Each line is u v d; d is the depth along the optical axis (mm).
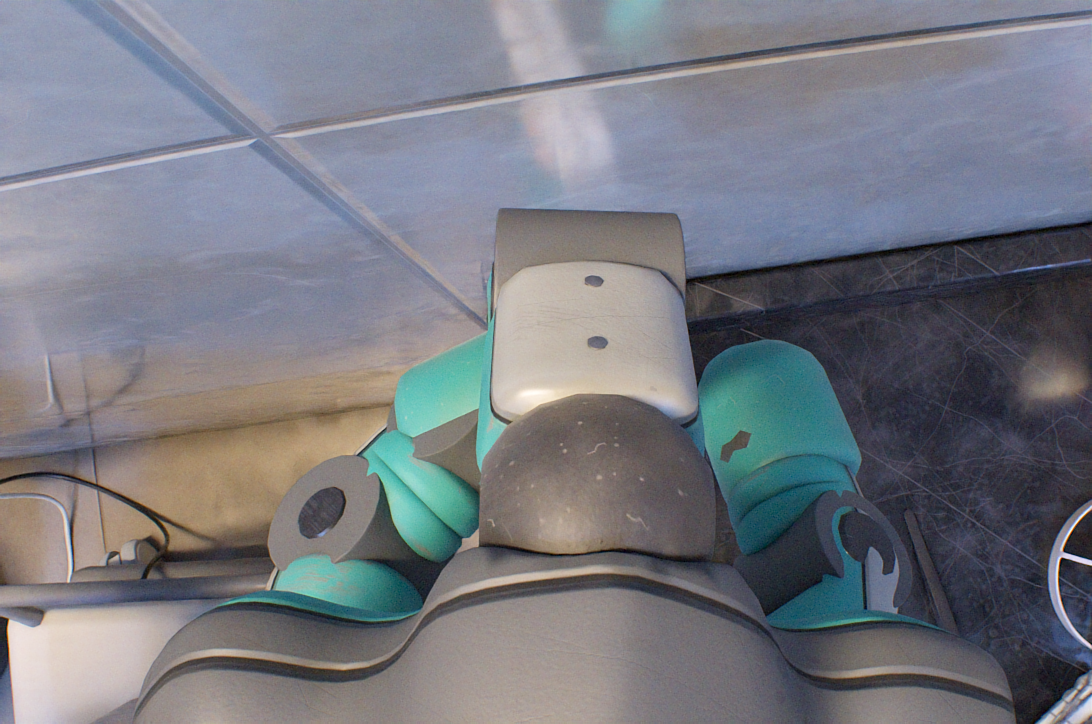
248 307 432
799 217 405
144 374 627
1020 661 623
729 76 218
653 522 100
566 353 113
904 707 108
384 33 169
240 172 236
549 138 246
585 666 91
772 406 196
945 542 630
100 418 940
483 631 95
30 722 1118
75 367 543
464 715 92
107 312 392
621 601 94
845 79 230
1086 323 632
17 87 166
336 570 167
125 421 1030
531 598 95
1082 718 590
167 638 1115
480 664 94
